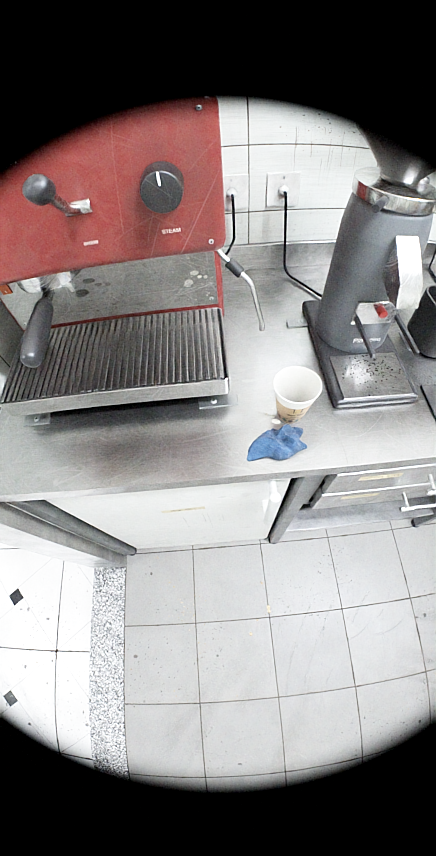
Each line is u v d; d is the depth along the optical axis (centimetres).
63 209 24.5
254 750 97.0
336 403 57.3
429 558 125.4
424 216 38.7
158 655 115.1
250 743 98.4
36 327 36.6
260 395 61.2
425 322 60.0
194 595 125.4
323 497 68.4
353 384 58.0
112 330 60.6
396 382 57.7
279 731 99.8
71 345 64.4
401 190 36.7
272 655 113.0
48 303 39.0
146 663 113.8
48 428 60.5
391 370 59.1
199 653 114.8
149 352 61.7
